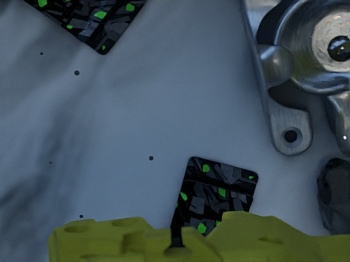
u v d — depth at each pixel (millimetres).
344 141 311
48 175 325
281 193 331
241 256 176
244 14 309
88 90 319
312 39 306
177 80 319
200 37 316
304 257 183
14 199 327
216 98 321
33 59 315
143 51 316
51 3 307
